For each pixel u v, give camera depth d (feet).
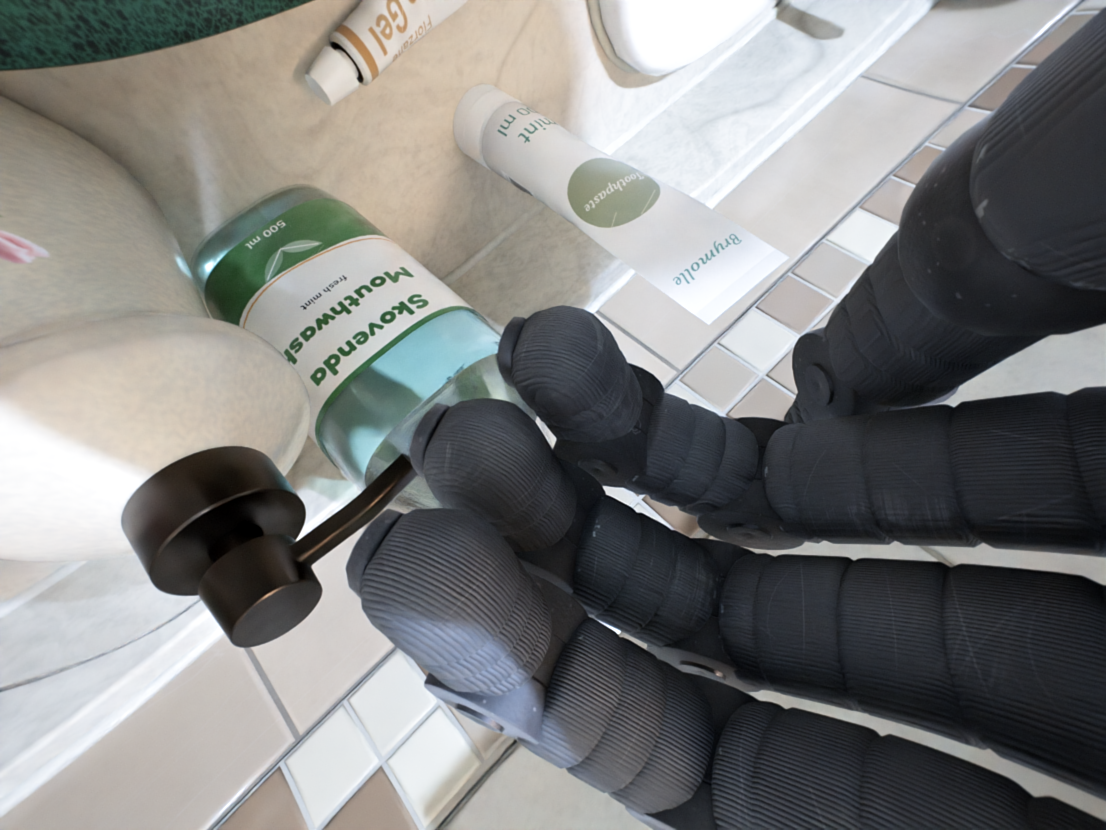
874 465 0.229
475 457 0.193
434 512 0.168
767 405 0.958
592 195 0.790
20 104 0.583
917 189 0.194
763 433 0.278
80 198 0.527
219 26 0.568
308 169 0.801
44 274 0.459
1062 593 0.183
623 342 1.060
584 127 1.126
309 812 0.788
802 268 1.076
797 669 0.218
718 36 1.132
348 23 0.702
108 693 0.847
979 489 0.206
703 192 1.140
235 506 0.393
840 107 1.257
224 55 0.672
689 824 0.192
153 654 0.859
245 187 0.760
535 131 0.835
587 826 0.730
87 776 0.860
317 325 0.644
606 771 0.192
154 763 0.849
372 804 0.777
